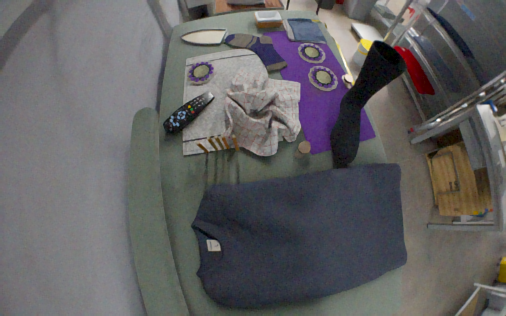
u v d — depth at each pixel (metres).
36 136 0.134
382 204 0.430
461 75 0.808
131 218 0.295
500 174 0.363
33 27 0.083
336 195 0.440
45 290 0.079
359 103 0.434
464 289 0.720
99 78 0.295
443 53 0.942
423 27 1.057
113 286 0.226
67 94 0.202
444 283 0.849
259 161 0.493
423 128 1.222
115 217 0.312
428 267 0.959
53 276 0.106
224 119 0.526
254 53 0.604
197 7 1.524
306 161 0.491
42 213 0.128
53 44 0.141
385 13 1.585
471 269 0.795
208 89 0.559
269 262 0.391
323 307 0.364
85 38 0.223
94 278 0.188
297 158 0.492
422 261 0.992
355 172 0.444
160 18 0.598
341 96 0.549
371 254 0.385
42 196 0.135
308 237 0.401
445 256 0.957
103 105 0.317
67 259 0.148
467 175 0.760
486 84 0.396
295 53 0.606
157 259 0.273
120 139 0.383
